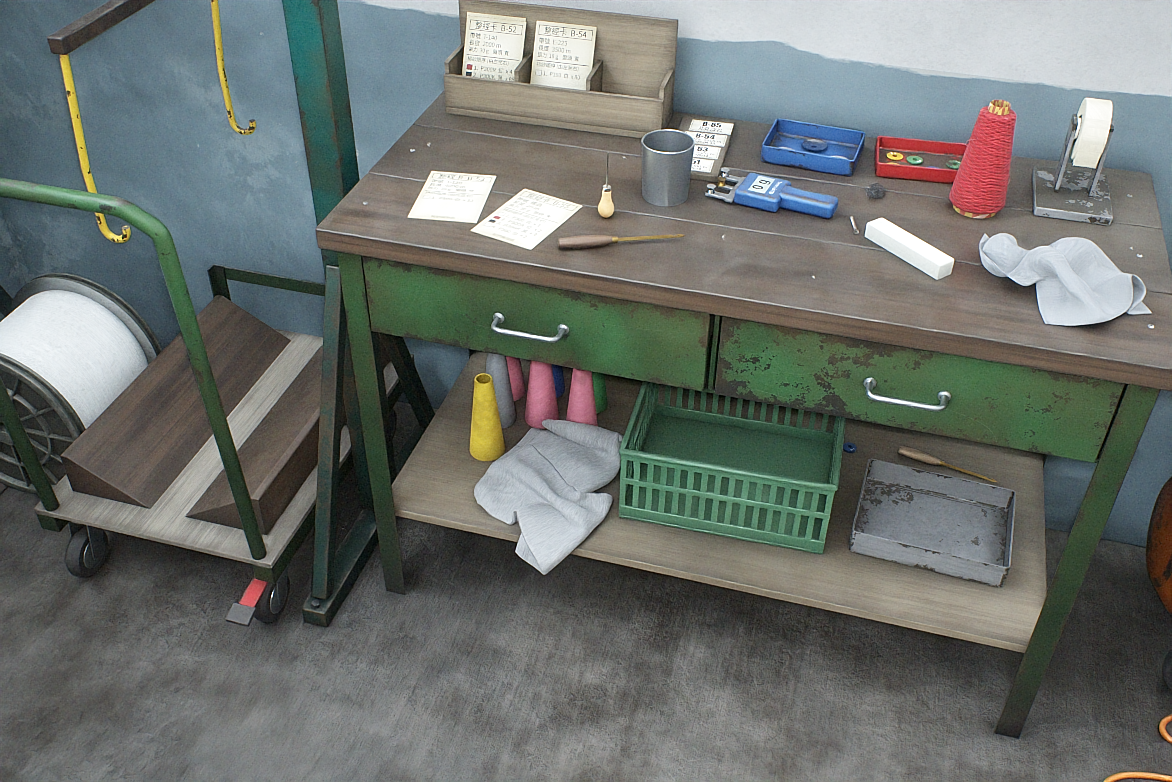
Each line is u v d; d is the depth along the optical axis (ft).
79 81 7.769
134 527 6.800
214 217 8.155
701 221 5.649
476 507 6.808
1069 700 6.631
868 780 6.215
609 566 7.418
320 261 8.124
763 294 5.150
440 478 7.002
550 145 6.275
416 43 6.890
